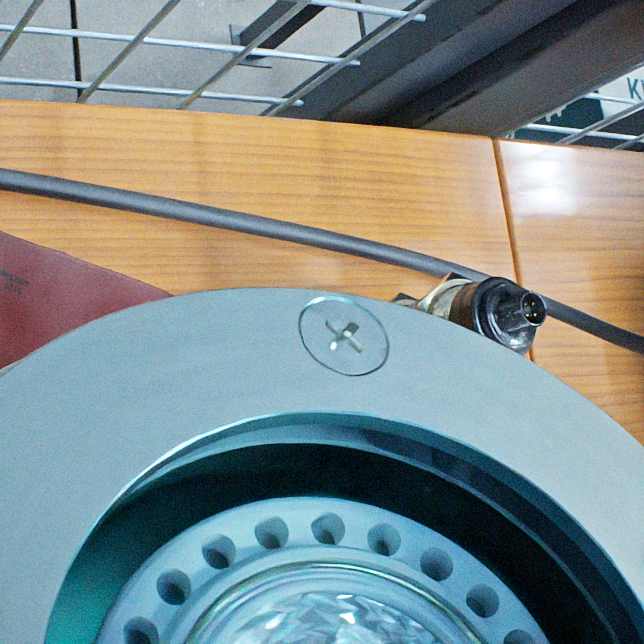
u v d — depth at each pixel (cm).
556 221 49.0
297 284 40.9
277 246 40.8
